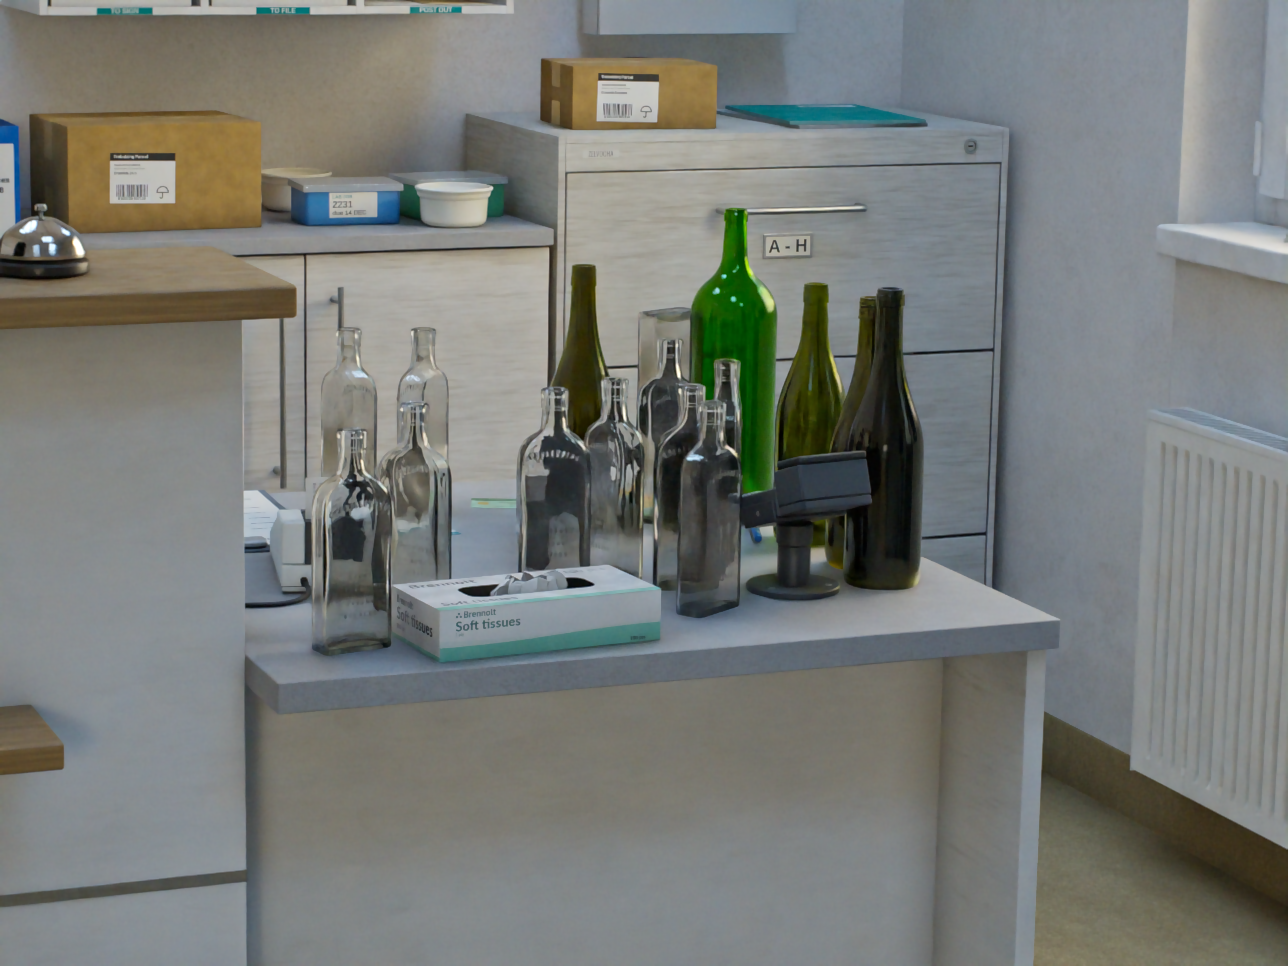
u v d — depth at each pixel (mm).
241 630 3054
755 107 5504
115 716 3024
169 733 3046
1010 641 3239
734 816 3386
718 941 3406
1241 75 4909
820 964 3457
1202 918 4670
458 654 3047
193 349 2988
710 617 3237
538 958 3332
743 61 5625
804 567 3346
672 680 3108
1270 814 4593
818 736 3406
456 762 3258
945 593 3359
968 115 5516
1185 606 4768
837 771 3422
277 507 3713
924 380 5359
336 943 3246
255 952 3215
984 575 5475
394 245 4956
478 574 3408
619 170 5092
